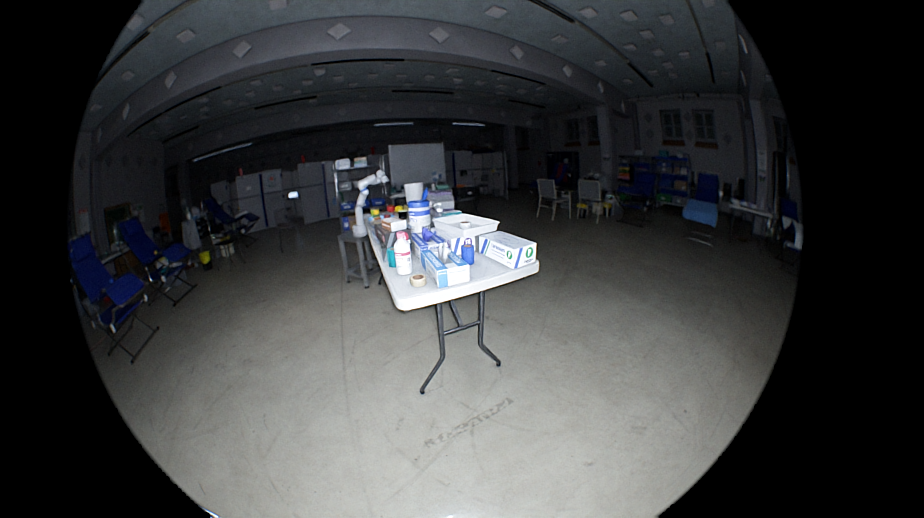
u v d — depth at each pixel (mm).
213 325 1371
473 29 3518
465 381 1106
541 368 1101
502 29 3493
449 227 1124
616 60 3659
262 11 1739
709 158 3530
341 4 2325
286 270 2819
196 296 1802
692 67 2080
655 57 2685
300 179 5739
